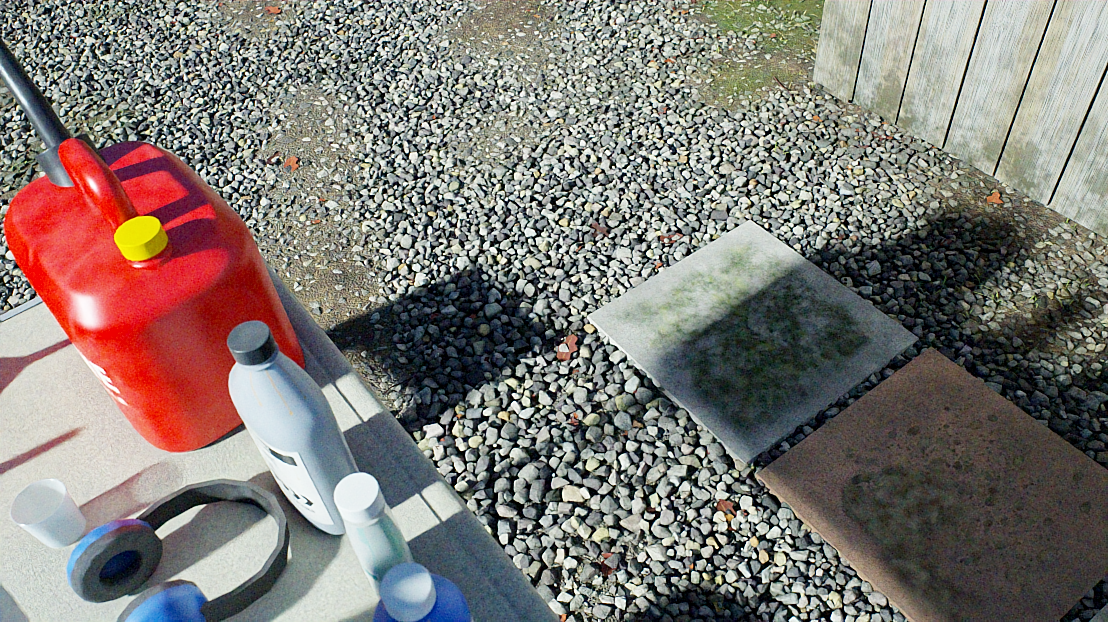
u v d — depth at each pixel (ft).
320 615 2.524
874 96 7.524
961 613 4.803
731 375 6.046
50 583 2.665
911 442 5.565
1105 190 6.195
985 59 6.488
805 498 5.358
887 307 6.402
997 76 6.473
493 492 5.651
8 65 2.830
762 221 7.122
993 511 5.197
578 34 9.324
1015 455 5.438
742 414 5.816
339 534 2.698
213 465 2.914
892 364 6.077
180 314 2.601
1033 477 5.327
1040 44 6.112
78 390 3.190
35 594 2.644
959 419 5.652
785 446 5.633
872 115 7.972
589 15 9.644
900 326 6.219
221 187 8.083
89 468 2.947
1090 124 6.057
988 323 6.206
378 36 9.654
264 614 2.540
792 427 5.716
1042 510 5.176
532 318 6.597
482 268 7.066
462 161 7.996
